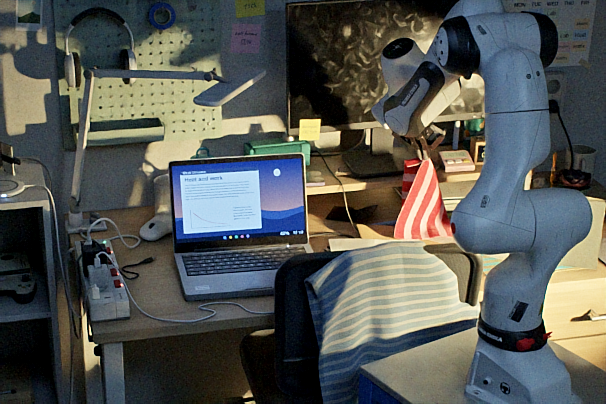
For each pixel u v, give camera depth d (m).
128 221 2.943
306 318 2.479
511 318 2.142
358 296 2.415
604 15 3.124
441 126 3.149
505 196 2.050
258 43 2.929
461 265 2.475
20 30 2.778
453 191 3.048
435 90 2.358
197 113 2.954
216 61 2.908
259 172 2.752
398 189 3.114
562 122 3.115
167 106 2.928
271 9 2.902
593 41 3.149
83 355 3.124
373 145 3.026
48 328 3.020
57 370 2.840
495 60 2.060
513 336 2.151
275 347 2.502
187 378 3.295
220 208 2.745
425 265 2.431
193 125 2.965
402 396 2.217
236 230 2.757
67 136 2.900
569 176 2.993
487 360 2.186
